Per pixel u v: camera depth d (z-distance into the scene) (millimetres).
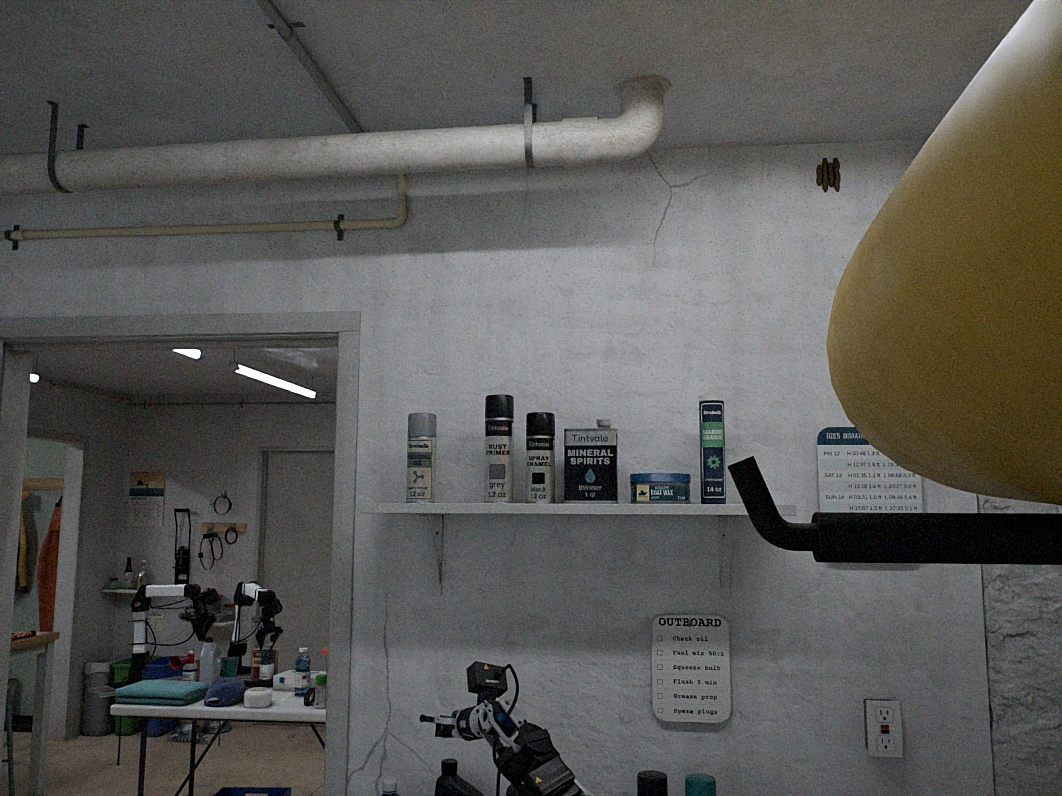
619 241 2080
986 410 572
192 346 2222
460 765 1969
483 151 1768
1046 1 365
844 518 829
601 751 1940
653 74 1729
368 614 2034
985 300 464
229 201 2202
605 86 1783
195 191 2215
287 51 1651
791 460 1973
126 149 1858
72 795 4882
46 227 2248
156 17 1538
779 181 2056
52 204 2254
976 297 472
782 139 2036
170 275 2194
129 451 6764
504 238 2111
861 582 1925
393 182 2160
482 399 2068
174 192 2221
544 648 1981
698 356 2025
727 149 2079
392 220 2114
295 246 2167
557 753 1438
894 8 1500
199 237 2198
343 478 2066
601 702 1953
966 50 1636
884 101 1843
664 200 2080
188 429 6734
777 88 1788
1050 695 1858
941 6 1493
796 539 832
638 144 1746
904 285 564
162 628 6560
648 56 1663
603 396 2038
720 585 1951
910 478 1926
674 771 1918
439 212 2138
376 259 2140
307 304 2145
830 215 2033
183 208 2213
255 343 2194
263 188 2196
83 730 6134
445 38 1603
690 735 1924
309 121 1952
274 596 4353
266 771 5337
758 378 2004
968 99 451
